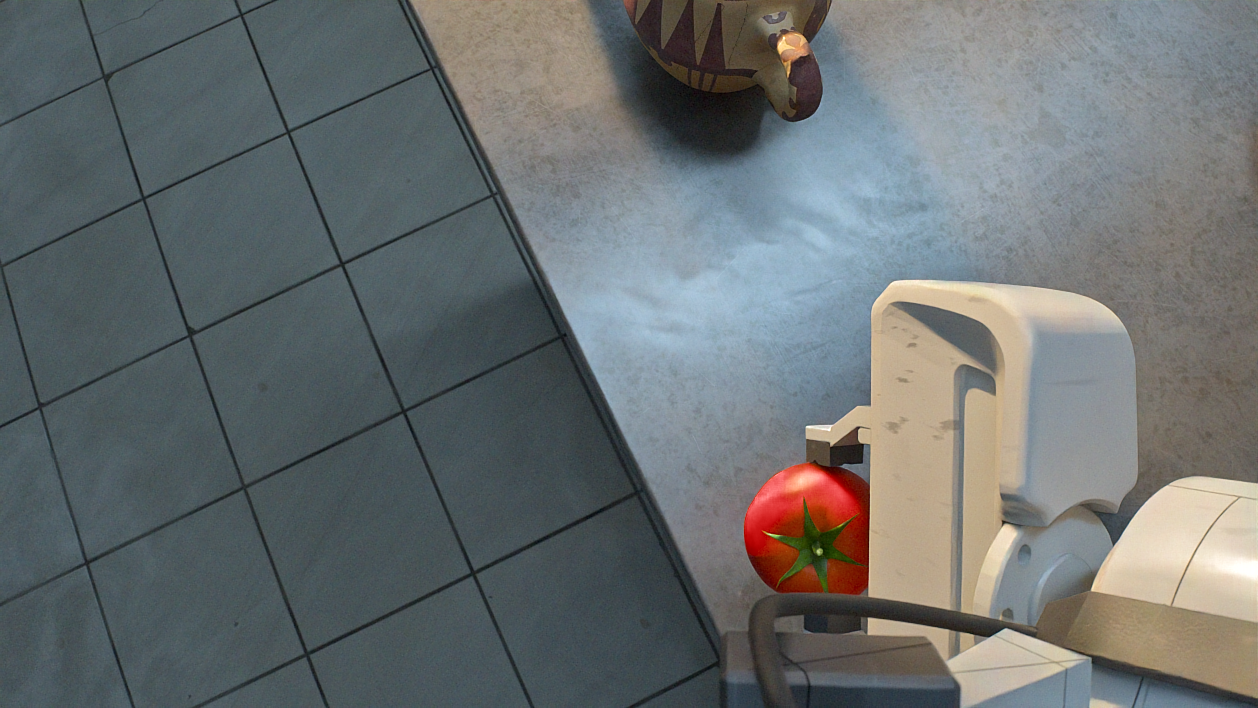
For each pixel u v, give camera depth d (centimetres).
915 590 26.5
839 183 50.1
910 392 26.7
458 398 138.7
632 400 46.9
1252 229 49.1
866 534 31.0
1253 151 50.4
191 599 130.9
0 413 138.9
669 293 48.5
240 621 130.0
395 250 145.5
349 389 139.3
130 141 151.7
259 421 138.1
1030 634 19.5
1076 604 18.7
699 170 50.4
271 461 136.4
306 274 144.6
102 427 138.1
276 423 138.0
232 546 133.0
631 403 46.9
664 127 51.2
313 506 134.5
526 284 143.6
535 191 50.2
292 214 147.5
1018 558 23.3
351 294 143.6
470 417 137.9
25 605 130.8
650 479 45.8
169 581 131.6
